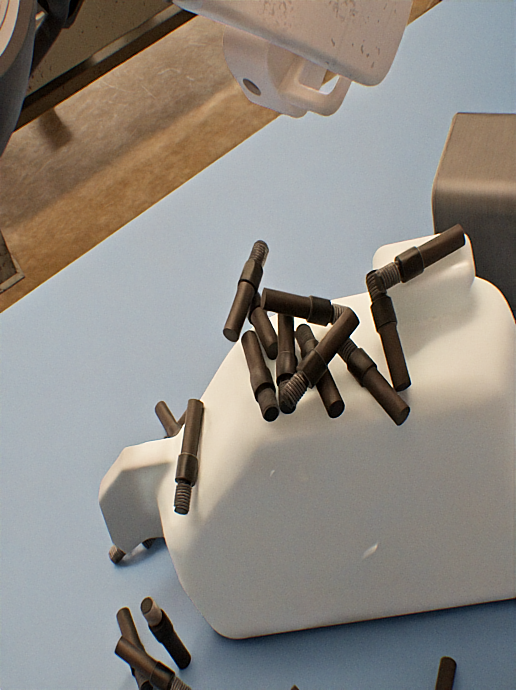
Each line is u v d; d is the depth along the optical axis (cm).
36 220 258.7
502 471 58.5
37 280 243.3
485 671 62.6
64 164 271.6
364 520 60.8
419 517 60.6
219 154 257.5
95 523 77.1
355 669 64.7
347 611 65.2
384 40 39.9
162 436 81.0
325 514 60.7
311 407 57.4
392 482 59.2
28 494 80.6
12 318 94.7
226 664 67.1
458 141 78.4
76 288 95.2
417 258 56.7
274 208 95.5
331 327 57.0
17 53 27.9
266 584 64.1
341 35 38.1
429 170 93.5
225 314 88.1
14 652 71.7
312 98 46.9
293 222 93.6
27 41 28.3
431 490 59.4
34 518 78.9
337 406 56.0
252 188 98.2
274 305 58.7
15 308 95.5
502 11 106.8
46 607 73.4
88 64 248.2
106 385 86.1
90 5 238.6
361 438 57.5
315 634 66.9
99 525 76.9
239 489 59.8
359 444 57.7
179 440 64.8
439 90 100.8
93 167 267.4
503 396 57.0
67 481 80.5
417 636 65.1
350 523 61.0
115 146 271.1
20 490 81.1
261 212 95.6
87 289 94.7
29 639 72.0
